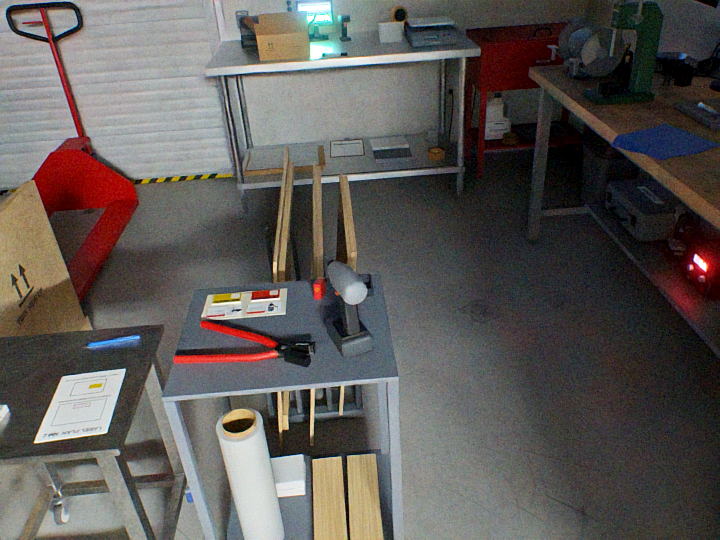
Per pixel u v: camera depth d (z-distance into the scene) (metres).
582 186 3.552
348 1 3.804
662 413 2.143
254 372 1.253
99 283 3.128
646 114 2.174
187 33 3.789
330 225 3.541
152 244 3.465
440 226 3.452
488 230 3.378
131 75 3.896
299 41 3.263
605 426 2.107
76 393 1.394
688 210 2.537
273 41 3.254
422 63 4.035
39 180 3.724
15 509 1.950
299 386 1.212
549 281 2.904
